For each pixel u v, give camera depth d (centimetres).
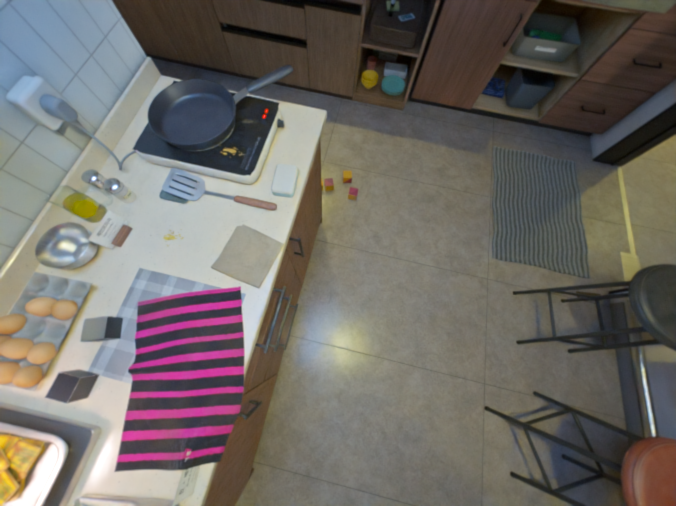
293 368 143.3
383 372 144.3
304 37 172.0
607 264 170.4
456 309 157.2
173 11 176.3
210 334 64.8
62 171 70.8
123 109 82.0
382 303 156.8
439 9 158.9
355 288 159.2
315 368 143.7
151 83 89.7
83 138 74.0
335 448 131.9
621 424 140.3
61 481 53.8
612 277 167.6
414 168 190.0
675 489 76.3
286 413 136.2
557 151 199.7
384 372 144.3
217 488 72.3
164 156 74.5
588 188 189.4
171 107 79.4
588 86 168.1
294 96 208.8
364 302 156.6
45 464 54.5
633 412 138.1
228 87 209.4
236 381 61.7
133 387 60.4
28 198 65.0
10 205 62.0
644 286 96.4
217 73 213.9
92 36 70.8
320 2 153.6
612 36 148.1
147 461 56.1
